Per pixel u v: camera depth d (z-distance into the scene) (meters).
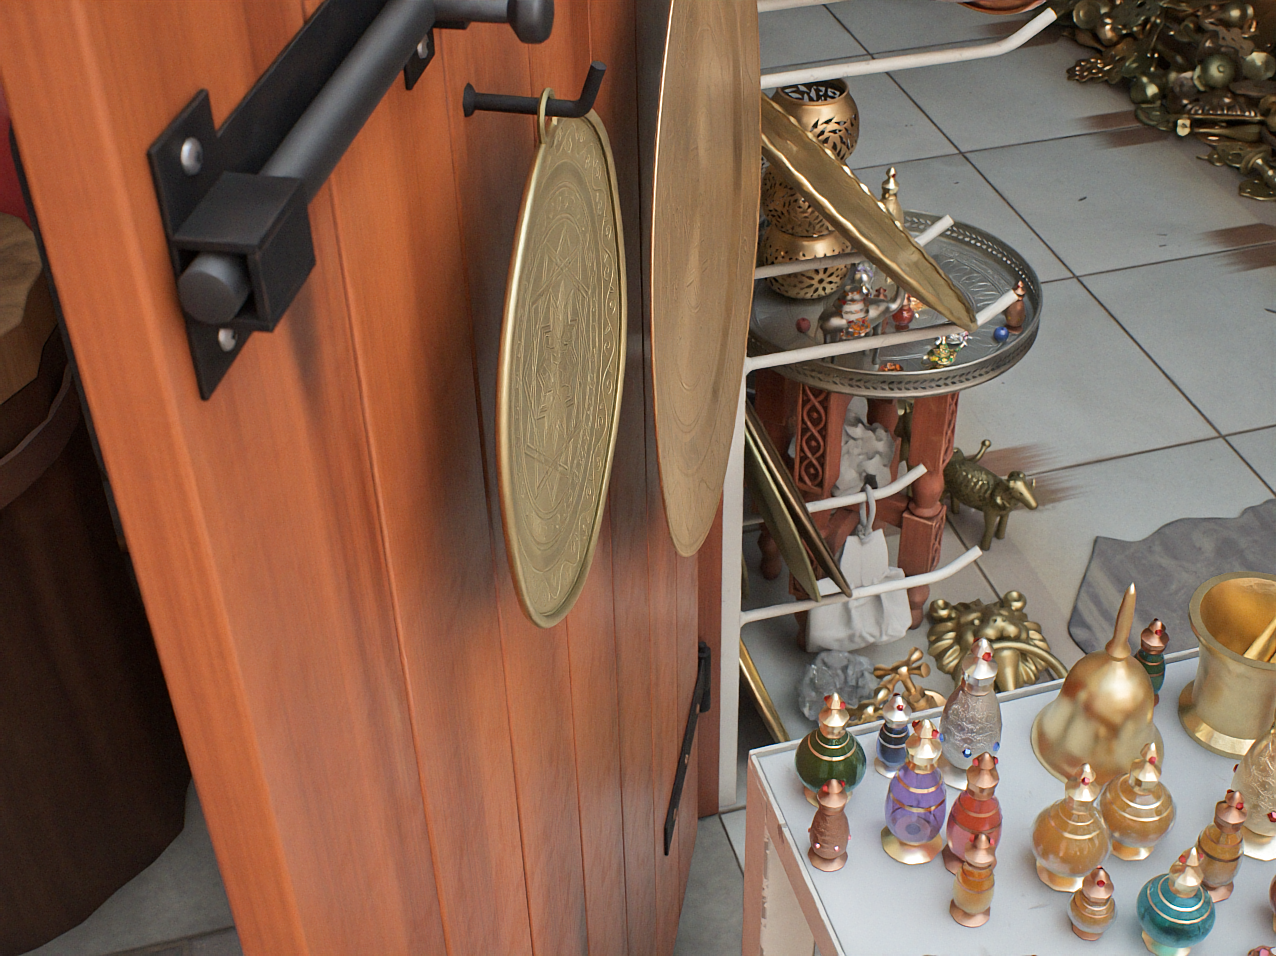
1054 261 2.449
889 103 2.864
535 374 0.606
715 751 1.587
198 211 0.364
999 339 1.594
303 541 0.459
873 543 1.693
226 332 0.386
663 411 0.875
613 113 0.839
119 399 0.371
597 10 0.776
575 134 0.630
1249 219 2.533
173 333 0.365
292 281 0.375
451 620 0.623
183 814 1.660
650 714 1.191
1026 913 0.756
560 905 0.908
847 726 1.594
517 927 0.798
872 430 1.733
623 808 1.106
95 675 1.484
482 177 0.605
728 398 1.129
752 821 0.850
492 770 0.714
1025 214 2.558
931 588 1.900
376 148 0.487
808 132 1.482
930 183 2.640
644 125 0.931
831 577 1.451
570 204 0.638
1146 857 0.779
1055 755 0.819
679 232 0.922
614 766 1.049
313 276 0.447
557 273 0.626
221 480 0.399
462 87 0.569
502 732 0.726
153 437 0.376
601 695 0.974
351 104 0.420
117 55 0.328
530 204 0.553
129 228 0.342
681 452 0.978
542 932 0.863
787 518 1.386
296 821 0.475
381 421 0.517
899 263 1.357
